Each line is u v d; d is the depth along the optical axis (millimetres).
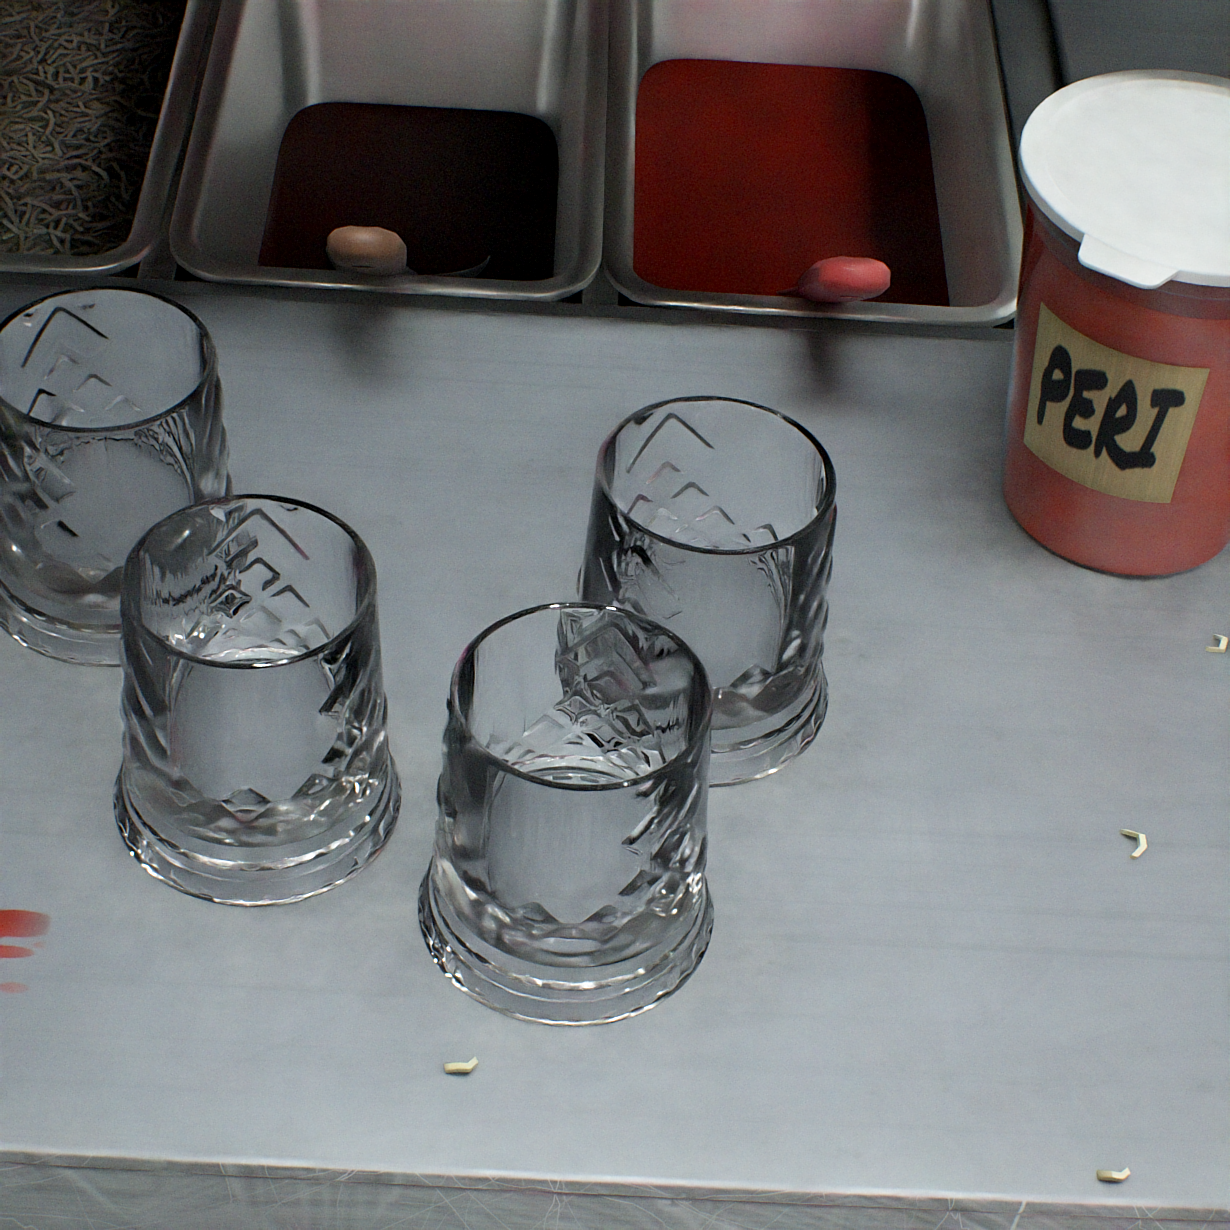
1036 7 1282
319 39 1372
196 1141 787
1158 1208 793
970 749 920
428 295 1093
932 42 1350
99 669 921
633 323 1075
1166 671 953
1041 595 977
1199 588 985
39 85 1277
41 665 920
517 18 1364
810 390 1052
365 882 861
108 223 1199
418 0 1358
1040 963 855
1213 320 895
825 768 909
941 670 946
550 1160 791
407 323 1066
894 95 1361
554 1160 791
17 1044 807
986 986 847
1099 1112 815
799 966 848
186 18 1231
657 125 1329
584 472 1009
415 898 858
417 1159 788
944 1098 815
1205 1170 802
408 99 1393
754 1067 819
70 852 862
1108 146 928
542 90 1387
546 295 1099
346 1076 807
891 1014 837
